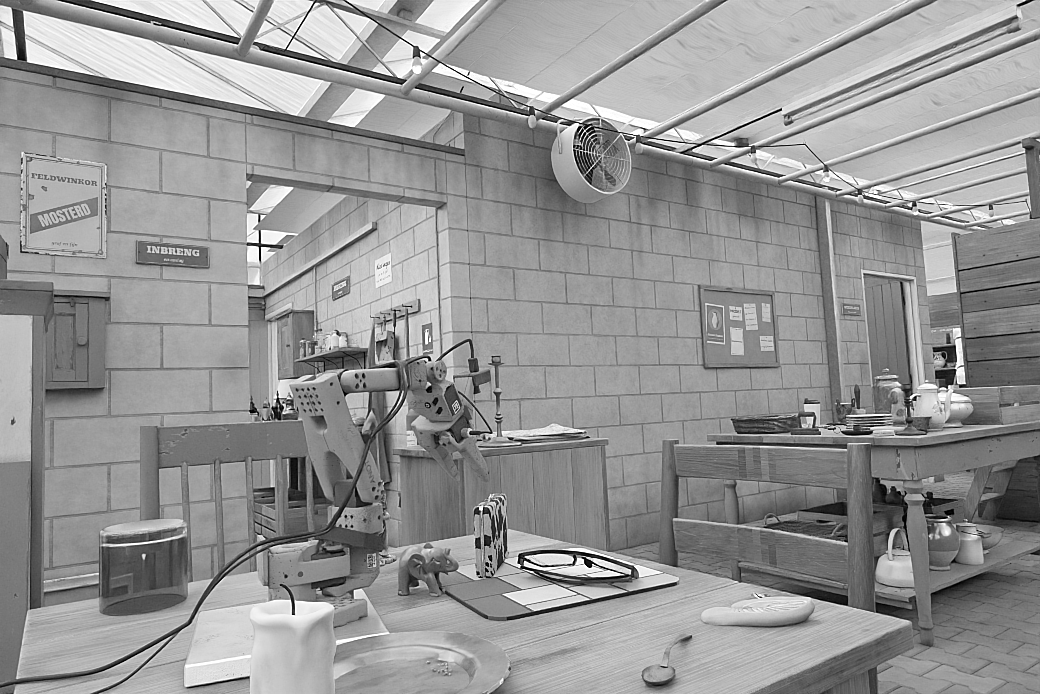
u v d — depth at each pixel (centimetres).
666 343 481.8
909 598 258.7
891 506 344.6
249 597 83.3
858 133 521.4
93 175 292.1
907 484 258.8
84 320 278.6
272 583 64.2
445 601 77.7
